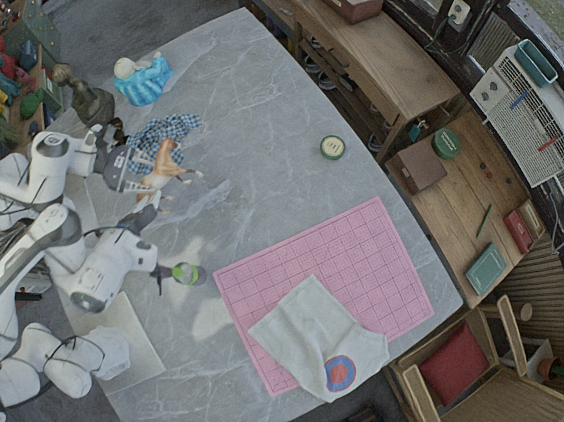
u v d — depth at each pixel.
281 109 1.124
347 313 0.931
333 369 0.877
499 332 1.660
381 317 0.931
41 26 2.011
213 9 2.414
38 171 0.525
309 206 1.031
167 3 2.491
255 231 1.017
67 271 0.478
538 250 1.183
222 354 0.922
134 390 0.888
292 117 1.114
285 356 0.900
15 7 1.653
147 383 0.896
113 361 0.820
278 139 1.093
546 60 0.697
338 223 1.011
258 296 0.963
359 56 1.215
